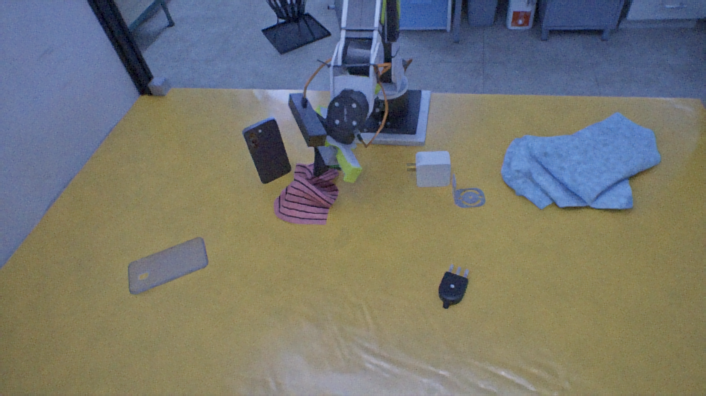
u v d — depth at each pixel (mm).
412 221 851
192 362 716
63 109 1018
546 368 648
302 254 830
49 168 996
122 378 712
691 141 903
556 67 2598
